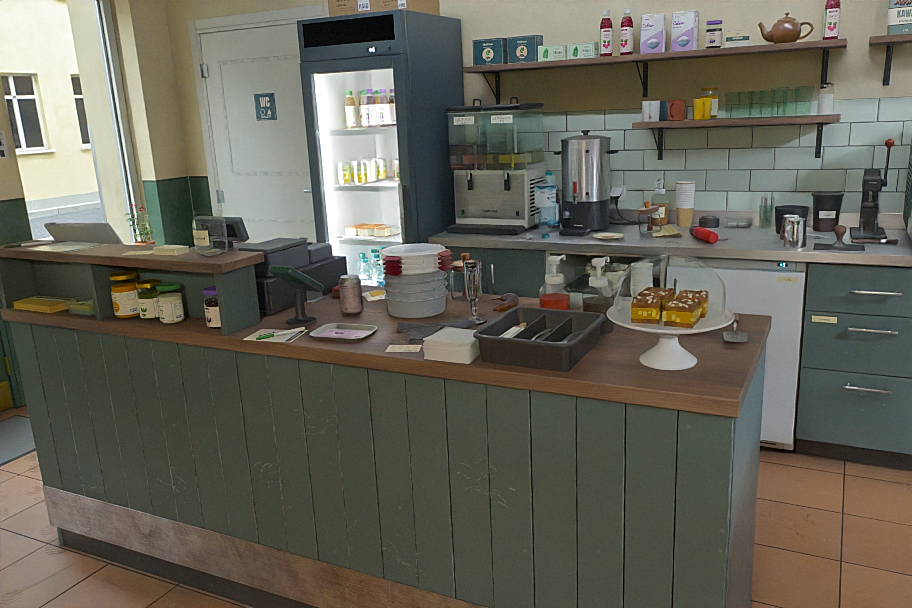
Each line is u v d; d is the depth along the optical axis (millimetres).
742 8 3426
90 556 2763
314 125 3834
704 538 1647
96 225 2582
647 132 3744
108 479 2572
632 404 1646
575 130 3902
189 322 2293
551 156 3995
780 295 3088
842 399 3076
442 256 2170
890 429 3024
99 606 2476
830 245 3062
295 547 2238
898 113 3257
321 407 2056
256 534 2301
